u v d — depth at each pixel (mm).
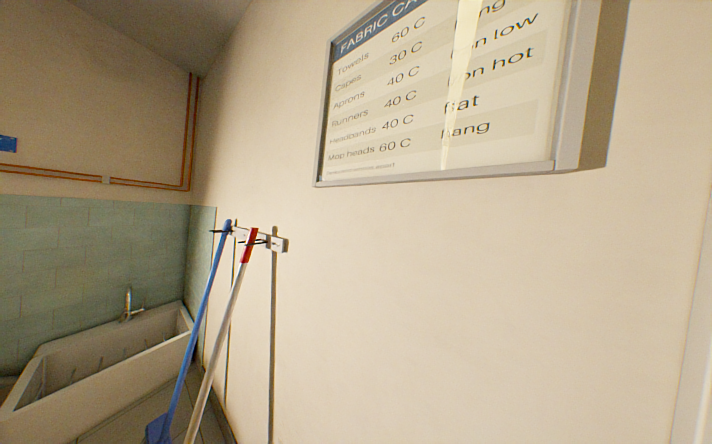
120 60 854
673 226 133
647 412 135
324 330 354
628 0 150
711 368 115
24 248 698
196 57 961
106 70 823
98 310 874
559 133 157
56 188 746
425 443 230
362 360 295
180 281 1153
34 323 732
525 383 177
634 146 145
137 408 699
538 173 170
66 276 786
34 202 705
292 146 457
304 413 378
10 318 688
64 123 746
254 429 508
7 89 643
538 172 167
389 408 262
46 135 715
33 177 701
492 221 199
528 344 177
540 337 172
